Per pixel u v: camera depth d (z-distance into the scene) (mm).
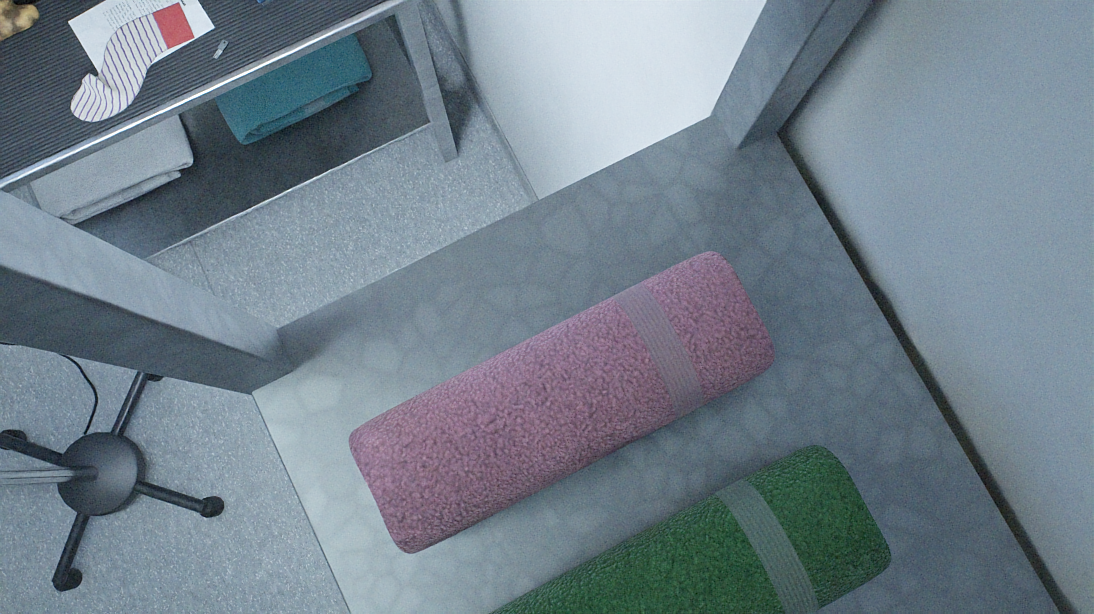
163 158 1820
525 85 1467
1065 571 543
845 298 574
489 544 546
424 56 1560
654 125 899
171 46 1289
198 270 2050
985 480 585
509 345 568
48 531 1946
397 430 484
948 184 465
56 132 1268
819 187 610
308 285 2044
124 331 355
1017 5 361
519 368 490
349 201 2080
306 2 1304
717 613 463
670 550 475
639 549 482
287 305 2035
